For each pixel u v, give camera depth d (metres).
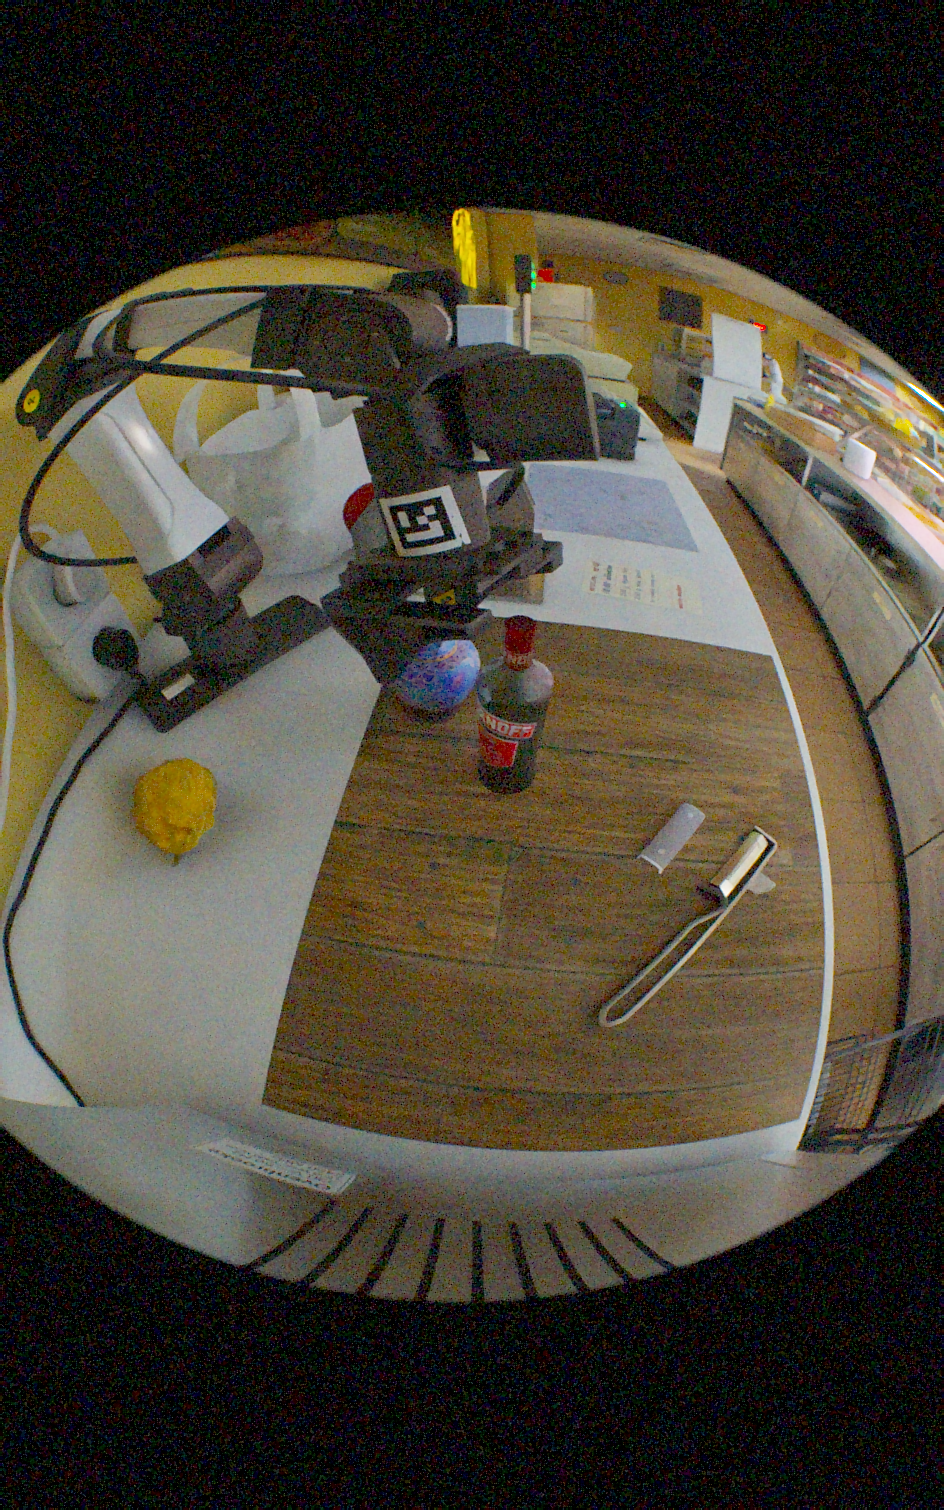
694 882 0.315
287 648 0.450
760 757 0.373
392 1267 0.060
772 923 0.291
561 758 0.377
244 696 0.422
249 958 0.290
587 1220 0.114
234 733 0.398
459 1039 0.260
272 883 0.322
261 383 0.130
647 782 0.363
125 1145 0.102
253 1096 0.230
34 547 0.192
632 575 0.519
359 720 0.403
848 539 1.414
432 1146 0.214
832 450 1.442
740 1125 0.200
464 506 0.240
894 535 1.331
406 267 0.656
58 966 0.269
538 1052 0.253
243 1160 0.146
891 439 1.224
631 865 0.325
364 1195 0.138
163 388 0.334
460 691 0.351
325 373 0.162
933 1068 0.465
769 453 2.039
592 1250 0.075
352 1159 0.205
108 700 0.429
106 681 0.390
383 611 0.261
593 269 2.673
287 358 0.155
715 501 2.570
